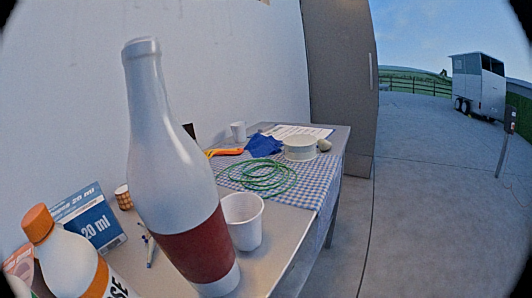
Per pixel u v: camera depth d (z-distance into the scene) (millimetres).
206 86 677
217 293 169
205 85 672
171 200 113
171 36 494
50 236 54
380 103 6082
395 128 3161
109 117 376
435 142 2264
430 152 1988
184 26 526
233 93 820
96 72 312
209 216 140
